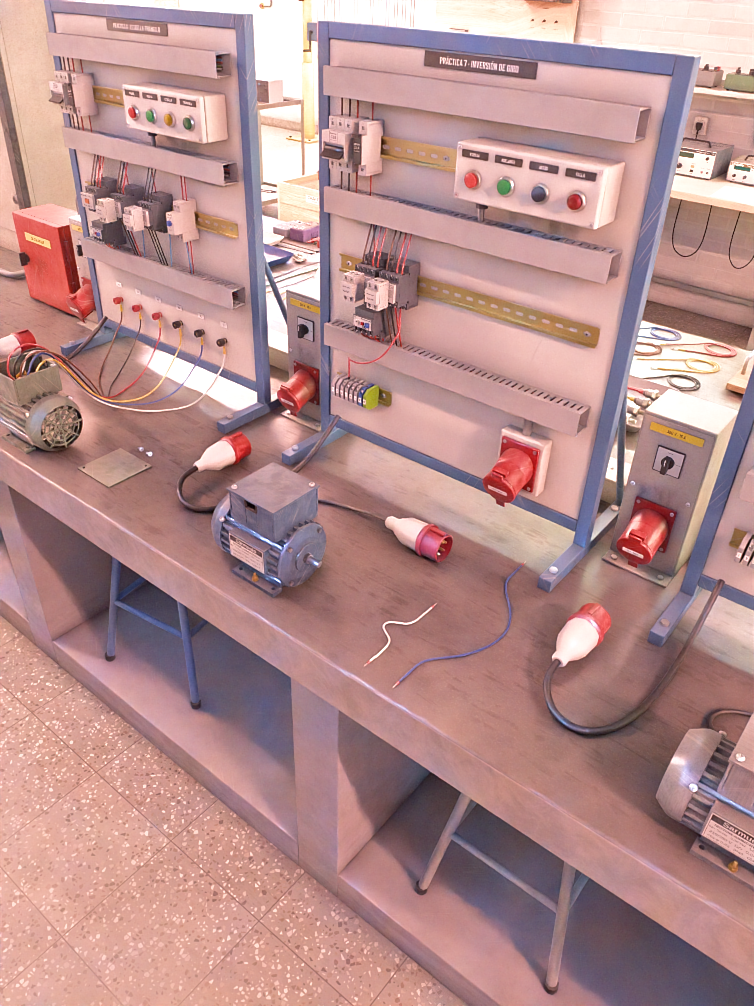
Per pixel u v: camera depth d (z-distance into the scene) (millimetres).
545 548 1477
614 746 1106
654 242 1123
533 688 1191
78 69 1761
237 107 1512
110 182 1828
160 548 1440
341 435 1792
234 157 1575
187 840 1878
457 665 1225
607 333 1232
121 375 2017
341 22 1286
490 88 1138
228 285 1727
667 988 1539
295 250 2914
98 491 1584
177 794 1981
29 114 2479
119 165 1817
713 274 4716
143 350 2147
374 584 1377
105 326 2159
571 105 1076
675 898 955
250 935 1699
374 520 1533
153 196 1731
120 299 2039
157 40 1568
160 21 1536
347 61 1314
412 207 1313
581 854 1033
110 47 1607
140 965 1639
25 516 2035
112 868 1813
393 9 5271
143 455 1702
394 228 1355
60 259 2231
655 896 976
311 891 1785
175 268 1810
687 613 1340
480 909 1662
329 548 1456
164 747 2055
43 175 2592
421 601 1344
